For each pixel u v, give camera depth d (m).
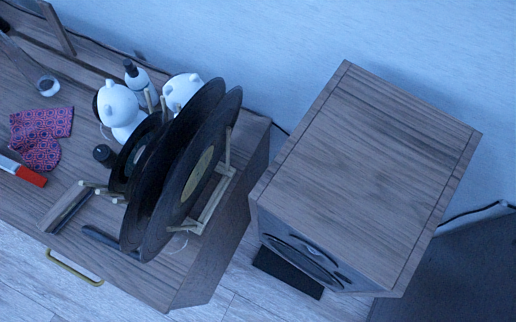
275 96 0.799
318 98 0.510
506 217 0.714
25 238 1.401
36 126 0.752
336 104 0.507
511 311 0.582
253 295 1.328
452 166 0.475
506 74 0.465
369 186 0.466
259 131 0.762
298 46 0.613
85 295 1.330
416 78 0.549
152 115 0.615
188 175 0.505
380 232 0.446
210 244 0.769
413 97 0.510
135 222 0.496
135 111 0.667
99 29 0.924
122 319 1.302
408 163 0.477
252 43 0.667
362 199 0.461
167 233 0.578
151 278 0.663
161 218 0.480
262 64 0.712
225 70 0.803
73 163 0.739
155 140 0.590
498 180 0.679
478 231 0.798
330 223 0.450
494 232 0.732
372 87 0.516
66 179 0.727
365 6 0.477
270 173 0.473
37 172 0.733
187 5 0.659
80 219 0.700
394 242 0.442
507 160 0.615
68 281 1.347
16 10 0.873
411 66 0.532
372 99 0.509
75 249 0.681
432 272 0.935
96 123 0.769
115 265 0.671
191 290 0.799
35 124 0.764
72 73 0.786
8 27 0.849
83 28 0.965
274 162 0.478
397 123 0.497
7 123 0.770
